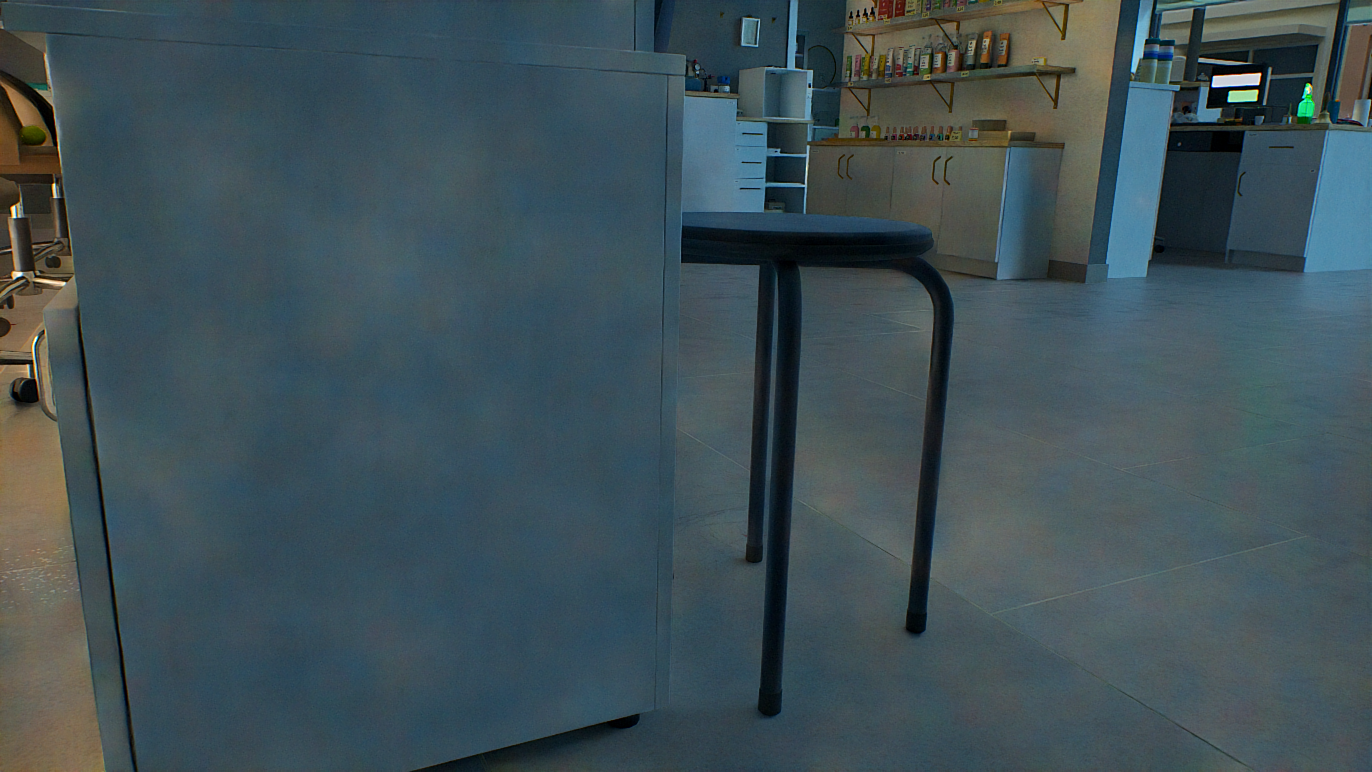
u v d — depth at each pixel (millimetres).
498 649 801
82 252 606
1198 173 6269
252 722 722
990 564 1283
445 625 775
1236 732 915
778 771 839
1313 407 2183
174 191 621
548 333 758
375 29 678
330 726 751
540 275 744
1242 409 2148
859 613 1134
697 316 3190
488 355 740
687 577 1219
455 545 763
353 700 754
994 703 953
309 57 638
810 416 1993
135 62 596
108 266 614
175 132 614
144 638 675
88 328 617
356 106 658
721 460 1690
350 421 704
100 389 628
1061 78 4388
